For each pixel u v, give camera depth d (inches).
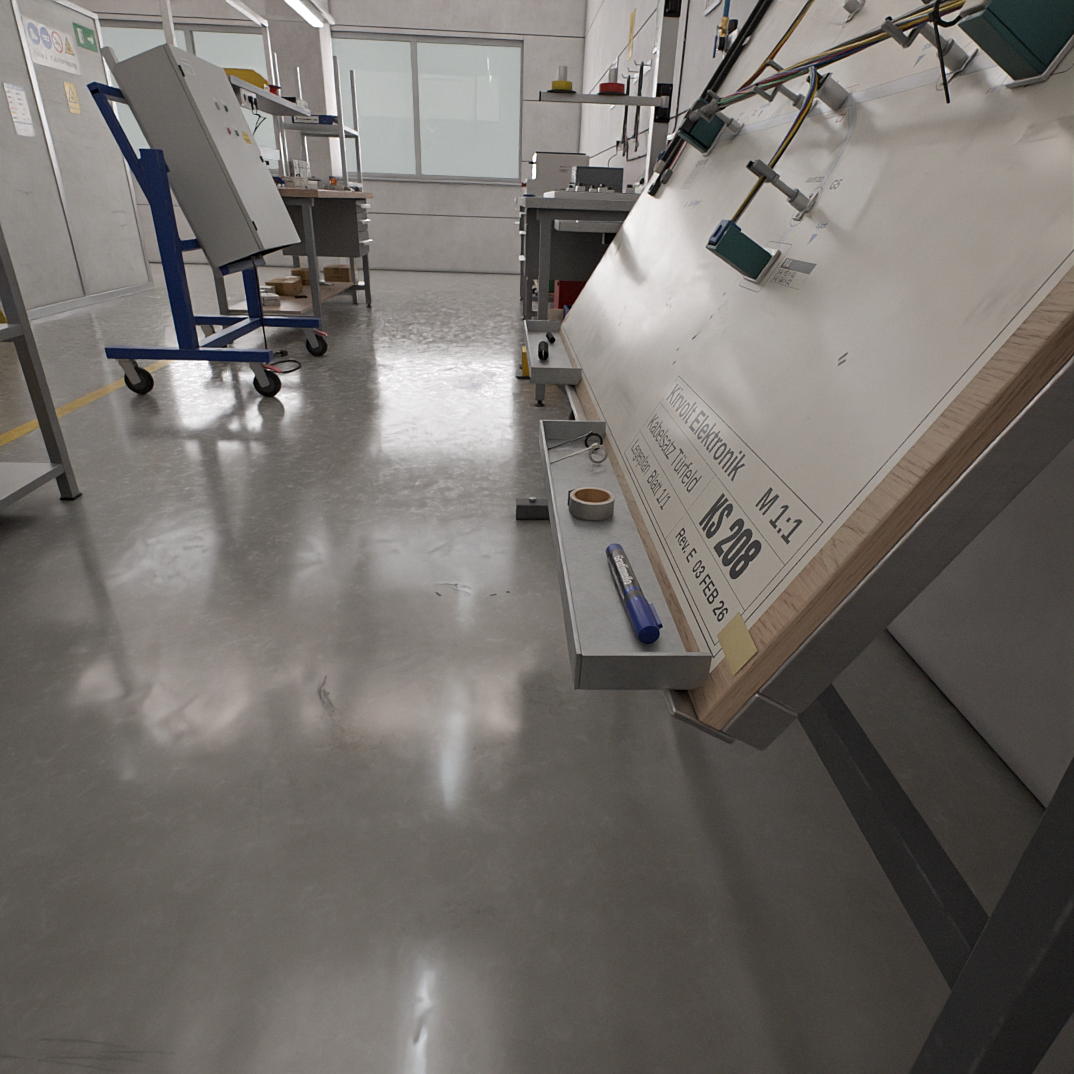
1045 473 43.57
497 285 297.76
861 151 26.08
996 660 47.70
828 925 35.96
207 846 38.99
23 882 36.60
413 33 299.16
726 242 28.01
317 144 297.97
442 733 47.86
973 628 50.05
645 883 37.82
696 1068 29.78
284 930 34.72
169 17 136.88
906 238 20.41
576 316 64.22
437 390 132.66
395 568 68.79
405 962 33.47
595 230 66.60
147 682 51.69
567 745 47.22
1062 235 14.94
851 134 27.68
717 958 34.18
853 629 17.08
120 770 43.83
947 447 15.01
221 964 33.09
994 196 17.67
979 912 24.99
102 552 69.71
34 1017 30.71
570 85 62.66
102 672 52.57
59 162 198.43
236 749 45.82
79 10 206.33
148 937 34.15
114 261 226.95
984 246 17.08
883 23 21.92
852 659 17.51
